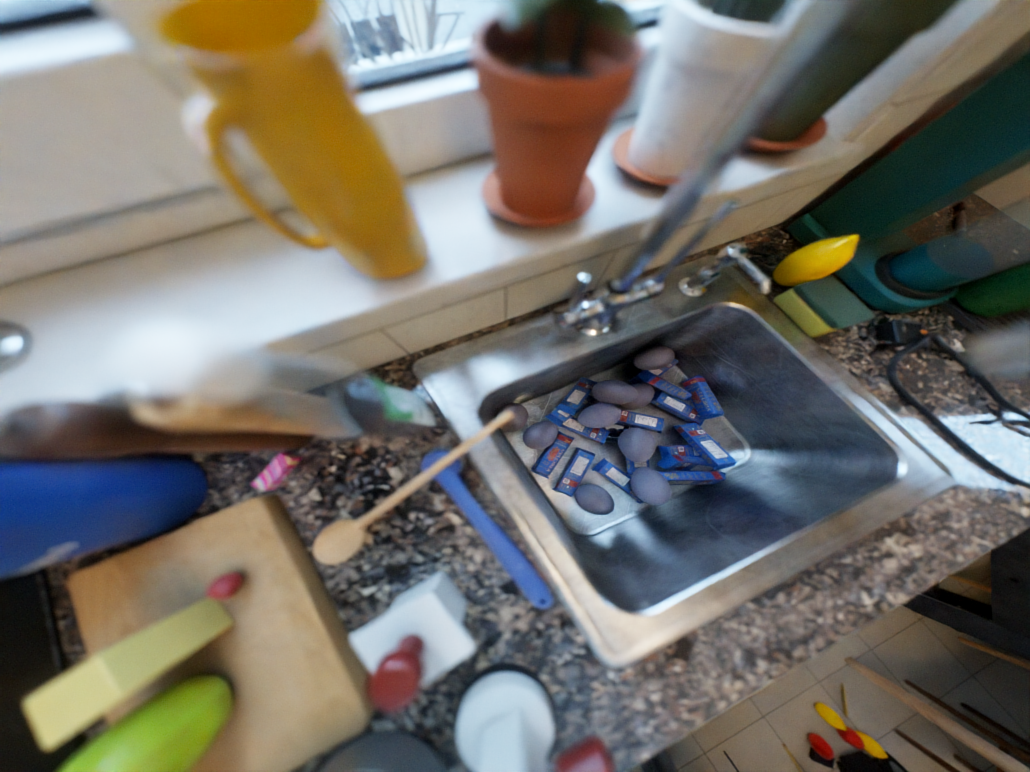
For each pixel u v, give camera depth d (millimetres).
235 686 212
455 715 226
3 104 122
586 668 237
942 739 925
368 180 134
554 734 224
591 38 150
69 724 154
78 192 157
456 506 271
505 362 313
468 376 308
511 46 153
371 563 256
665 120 188
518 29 147
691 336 427
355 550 245
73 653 234
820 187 320
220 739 203
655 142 203
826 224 343
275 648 219
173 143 153
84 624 222
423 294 207
